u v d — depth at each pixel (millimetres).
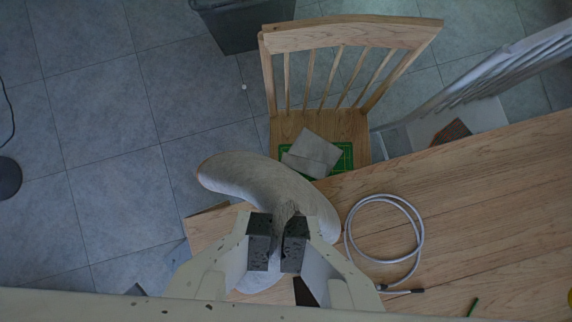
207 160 191
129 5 1333
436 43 1320
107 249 1272
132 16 1330
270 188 103
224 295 58
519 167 538
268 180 113
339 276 62
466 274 528
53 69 1317
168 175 1290
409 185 537
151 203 1282
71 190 1286
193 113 1304
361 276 61
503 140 541
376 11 1329
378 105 1305
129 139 1298
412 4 1331
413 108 1304
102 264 1268
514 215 534
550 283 527
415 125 841
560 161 539
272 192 99
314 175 822
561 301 525
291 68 1315
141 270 1266
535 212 534
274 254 84
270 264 92
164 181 1288
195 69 1315
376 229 533
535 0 1331
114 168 1291
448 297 526
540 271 528
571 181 537
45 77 1315
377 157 1292
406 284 527
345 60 1317
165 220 1278
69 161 1293
